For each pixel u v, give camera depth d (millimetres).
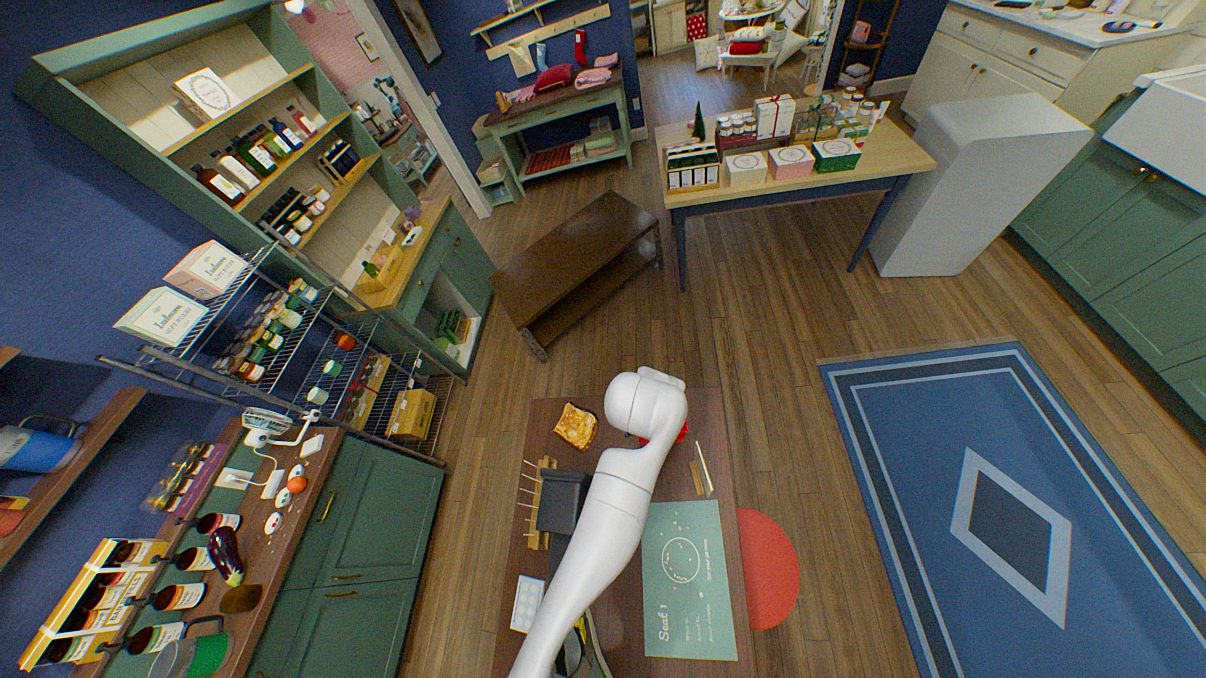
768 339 1837
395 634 1341
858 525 1246
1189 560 872
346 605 1154
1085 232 1303
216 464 1047
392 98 4456
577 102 2676
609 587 661
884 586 1113
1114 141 1144
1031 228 1548
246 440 1075
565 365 2133
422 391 1947
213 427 1134
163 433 991
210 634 780
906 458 1315
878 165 1315
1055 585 954
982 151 1147
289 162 1317
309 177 1566
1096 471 1072
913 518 1195
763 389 1691
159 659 700
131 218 946
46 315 767
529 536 753
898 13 2382
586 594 248
